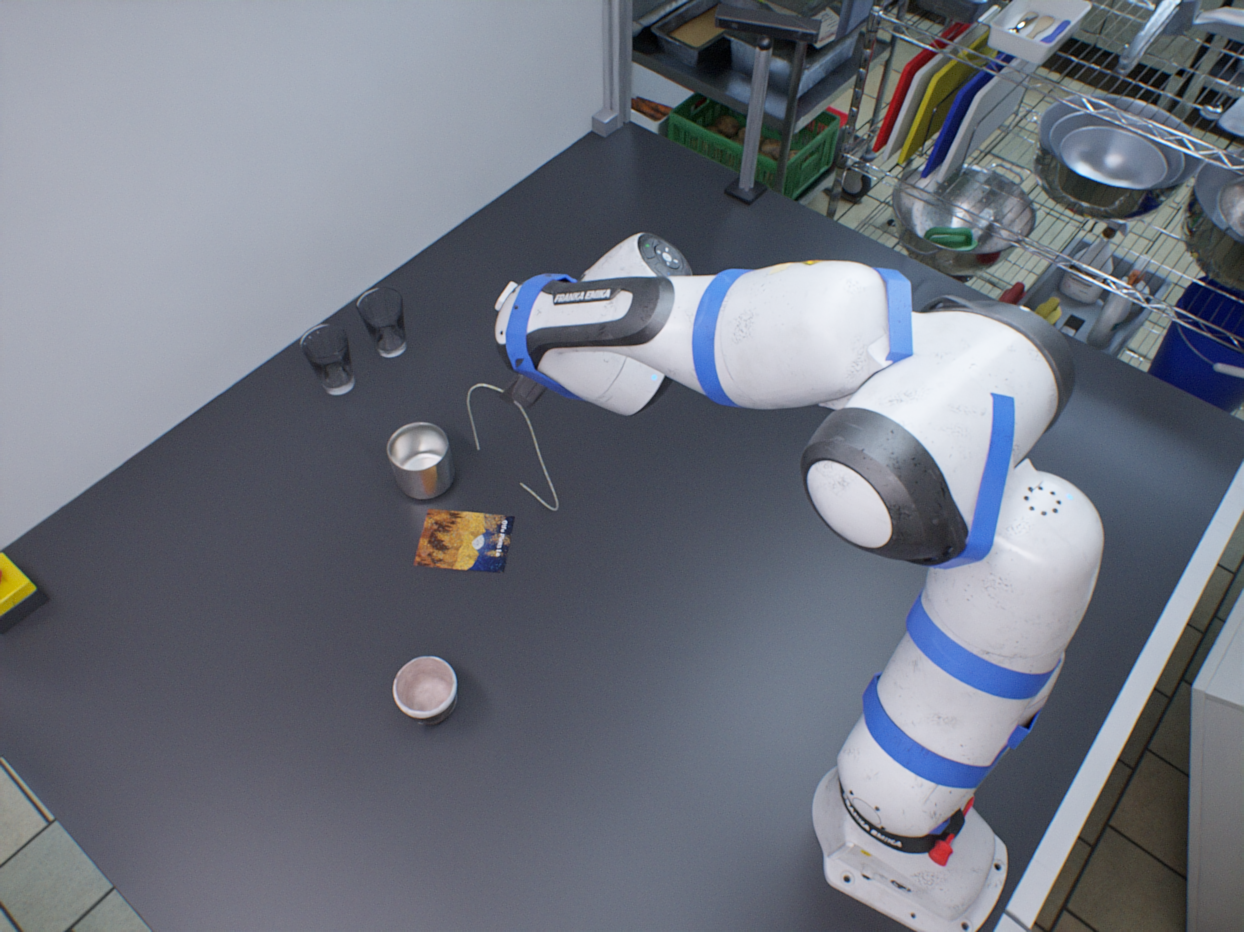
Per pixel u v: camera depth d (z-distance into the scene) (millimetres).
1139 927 1835
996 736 758
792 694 1222
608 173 1850
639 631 1272
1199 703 1406
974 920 1058
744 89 2553
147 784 1146
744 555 1344
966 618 676
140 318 1321
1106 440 1472
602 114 1903
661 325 759
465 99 1601
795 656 1253
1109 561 1344
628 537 1359
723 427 1480
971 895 1028
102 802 1133
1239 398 2294
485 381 1531
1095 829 1943
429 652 1251
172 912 1063
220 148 1281
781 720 1201
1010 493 634
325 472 1421
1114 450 1461
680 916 1066
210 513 1376
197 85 1208
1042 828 1126
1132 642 1270
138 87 1150
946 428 600
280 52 1278
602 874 1091
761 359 691
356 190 1514
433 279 1669
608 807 1136
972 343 640
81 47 1074
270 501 1389
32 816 1936
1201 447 1466
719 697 1219
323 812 1129
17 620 1266
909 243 2547
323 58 1336
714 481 1419
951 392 610
